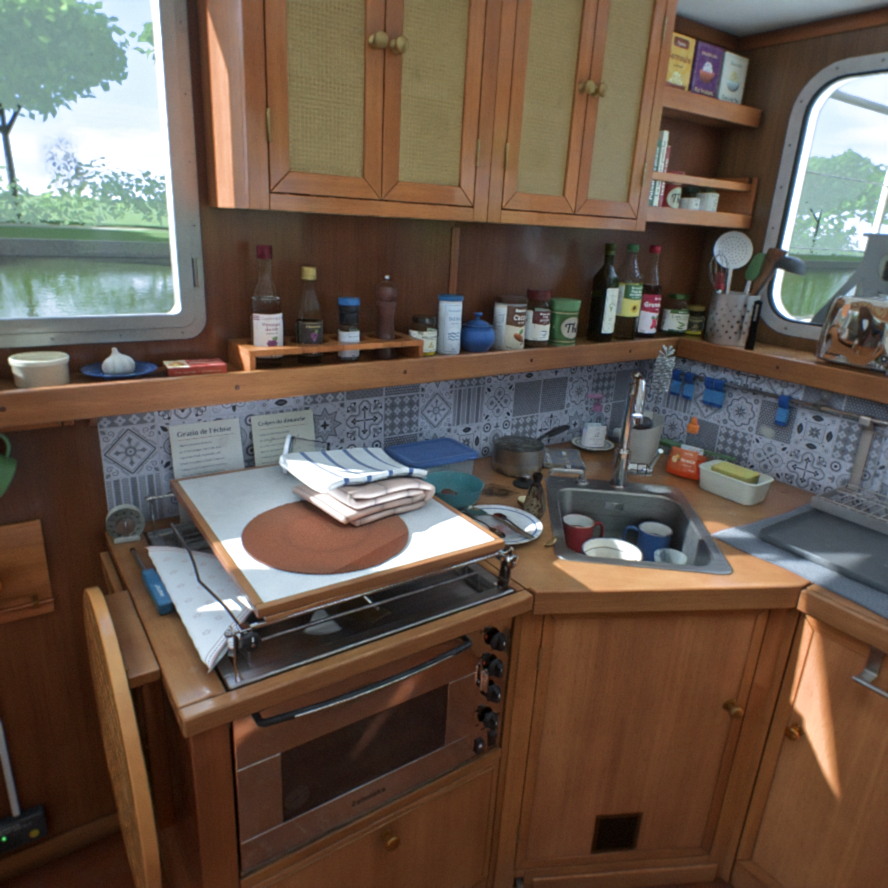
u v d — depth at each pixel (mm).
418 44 1191
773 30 1899
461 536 1174
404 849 1248
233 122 1107
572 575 1279
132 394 1161
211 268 1325
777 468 1842
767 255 1990
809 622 1290
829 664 1273
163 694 1119
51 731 1421
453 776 1267
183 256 1267
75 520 1320
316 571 1025
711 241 2158
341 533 1154
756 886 1482
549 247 1810
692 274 2196
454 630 1109
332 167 1169
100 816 1548
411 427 1725
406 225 1543
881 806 1229
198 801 946
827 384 1662
